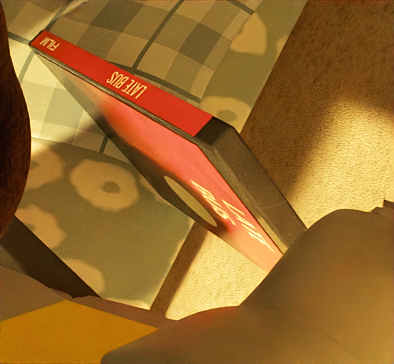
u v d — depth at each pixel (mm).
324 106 563
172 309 609
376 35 549
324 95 566
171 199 482
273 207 325
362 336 167
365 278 181
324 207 537
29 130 247
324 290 177
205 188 368
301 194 554
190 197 422
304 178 557
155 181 472
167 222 525
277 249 355
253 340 137
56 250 486
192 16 479
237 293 568
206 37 490
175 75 486
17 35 425
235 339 135
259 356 130
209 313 155
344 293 176
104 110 406
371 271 183
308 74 583
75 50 395
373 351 166
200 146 307
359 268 184
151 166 437
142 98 340
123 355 125
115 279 518
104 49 456
